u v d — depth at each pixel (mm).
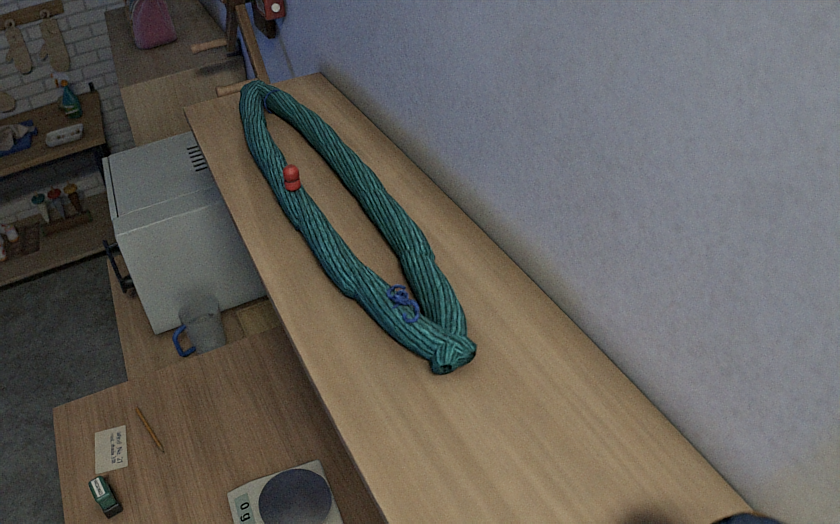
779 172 332
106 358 2458
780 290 356
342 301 618
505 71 560
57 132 2448
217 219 1384
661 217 438
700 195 396
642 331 499
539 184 572
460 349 527
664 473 458
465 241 687
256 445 1162
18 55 2496
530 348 565
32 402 2268
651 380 507
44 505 1919
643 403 511
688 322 445
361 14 819
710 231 398
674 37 370
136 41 1743
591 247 529
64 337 2551
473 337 577
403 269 626
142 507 1050
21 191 2916
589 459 472
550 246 589
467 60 614
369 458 479
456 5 596
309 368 552
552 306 606
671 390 486
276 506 1022
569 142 510
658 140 416
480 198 687
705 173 386
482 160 655
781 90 312
